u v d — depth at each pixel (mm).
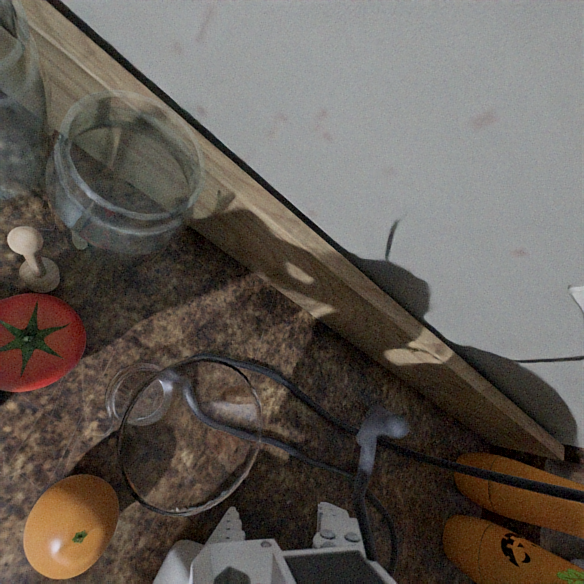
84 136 242
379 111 173
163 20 179
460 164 180
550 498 355
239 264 319
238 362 296
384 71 156
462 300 283
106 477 235
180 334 278
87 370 239
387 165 199
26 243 141
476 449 481
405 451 305
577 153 153
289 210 248
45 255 236
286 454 314
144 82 221
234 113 213
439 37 137
